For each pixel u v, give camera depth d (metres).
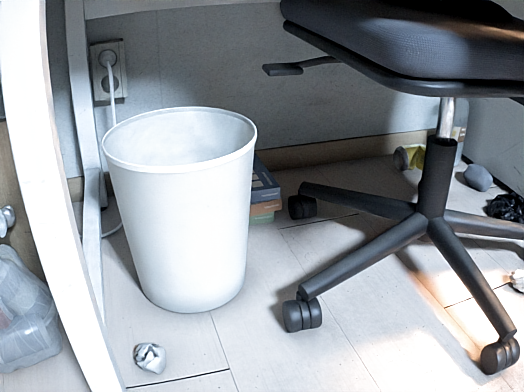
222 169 0.608
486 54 0.412
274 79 1.062
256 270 0.827
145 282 0.718
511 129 1.025
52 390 0.560
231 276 0.725
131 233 0.666
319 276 0.679
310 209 0.952
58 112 0.925
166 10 0.906
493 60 0.416
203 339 0.679
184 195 0.601
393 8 0.546
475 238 0.910
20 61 0.312
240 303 0.751
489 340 0.658
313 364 0.638
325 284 0.674
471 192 1.082
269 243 0.900
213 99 1.036
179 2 0.838
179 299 0.705
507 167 1.061
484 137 1.129
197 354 0.652
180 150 0.797
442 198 0.738
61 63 0.879
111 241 0.895
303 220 0.972
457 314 0.718
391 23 0.431
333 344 0.672
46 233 0.388
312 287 0.667
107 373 0.490
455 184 1.117
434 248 0.883
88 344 0.461
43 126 0.344
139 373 0.612
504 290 0.762
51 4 0.808
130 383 0.594
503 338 0.573
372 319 0.717
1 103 0.666
